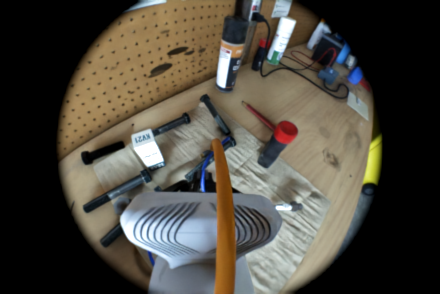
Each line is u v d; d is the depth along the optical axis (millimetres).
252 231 73
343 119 489
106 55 239
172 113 396
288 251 246
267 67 610
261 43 491
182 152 332
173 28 299
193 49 381
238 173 322
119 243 221
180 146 340
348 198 319
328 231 273
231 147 351
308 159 369
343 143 420
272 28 559
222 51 373
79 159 290
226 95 466
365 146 431
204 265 76
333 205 306
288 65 656
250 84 518
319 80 625
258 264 231
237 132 386
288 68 623
